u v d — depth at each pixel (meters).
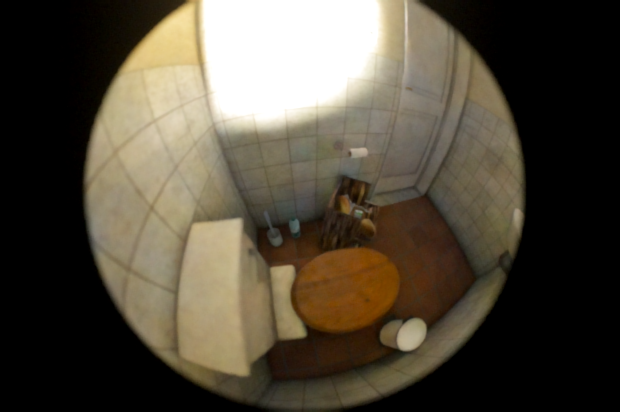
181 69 0.261
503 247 0.333
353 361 0.449
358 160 0.893
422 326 0.371
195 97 0.389
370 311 0.401
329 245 0.988
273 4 0.251
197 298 0.205
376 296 0.441
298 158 0.812
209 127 0.530
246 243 0.369
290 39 0.391
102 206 0.074
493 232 0.480
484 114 0.444
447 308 0.520
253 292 0.316
